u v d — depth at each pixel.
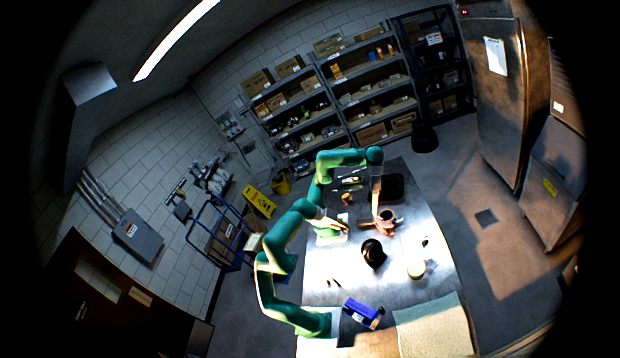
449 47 2.348
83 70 0.496
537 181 0.835
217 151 3.562
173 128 2.699
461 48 1.957
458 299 0.563
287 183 3.543
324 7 2.282
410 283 0.735
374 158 0.805
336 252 1.073
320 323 0.715
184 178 2.665
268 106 2.956
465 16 0.929
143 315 1.318
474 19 0.854
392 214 1.029
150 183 2.107
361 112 3.078
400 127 2.957
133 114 2.031
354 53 2.701
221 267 2.688
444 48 2.221
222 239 2.868
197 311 2.025
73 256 0.897
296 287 2.025
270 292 0.706
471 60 1.212
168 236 2.122
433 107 2.706
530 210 0.971
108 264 1.215
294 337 1.567
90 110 0.630
